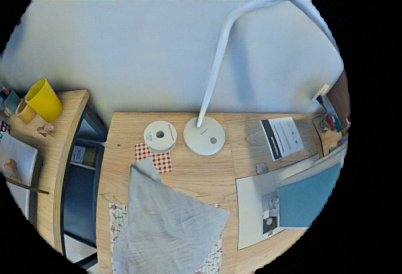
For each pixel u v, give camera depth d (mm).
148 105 386
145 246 180
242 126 376
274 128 363
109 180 282
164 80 308
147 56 252
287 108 386
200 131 347
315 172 95
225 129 371
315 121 380
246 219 215
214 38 215
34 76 249
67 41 194
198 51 242
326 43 129
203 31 205
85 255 437
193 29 203
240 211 232
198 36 214
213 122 364
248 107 388
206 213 237
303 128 362
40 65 224
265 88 313
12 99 214
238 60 250
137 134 361
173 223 222
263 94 334
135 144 343
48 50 196
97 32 195
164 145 313
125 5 159
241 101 365
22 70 214
